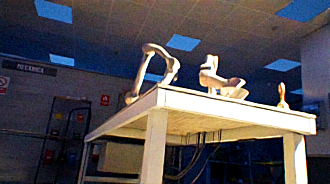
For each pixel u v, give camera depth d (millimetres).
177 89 960
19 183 4098
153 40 5306
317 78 4286
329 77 4089
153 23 4686
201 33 4884
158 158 931
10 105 4301
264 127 1422
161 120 967
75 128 4515
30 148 4244
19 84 4414
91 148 4520
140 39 5315
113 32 5142
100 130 2053
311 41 4537
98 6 4345
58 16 4760
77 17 4741
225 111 1022
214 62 1672
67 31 5289
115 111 4794
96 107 4705
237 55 5666
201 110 981
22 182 4112
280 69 6203
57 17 4797
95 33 5252
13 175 4100
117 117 1526
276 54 5487
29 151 4231
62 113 4282
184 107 956
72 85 4667
